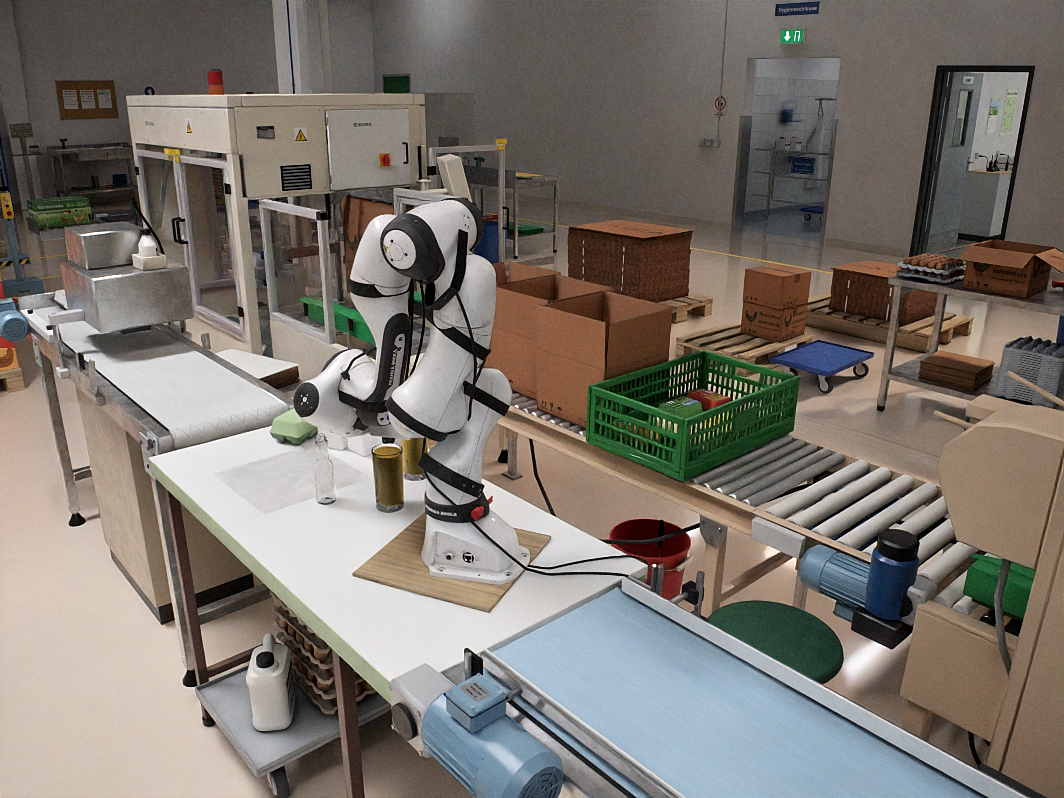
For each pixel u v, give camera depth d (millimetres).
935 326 5189
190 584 2297
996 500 1584
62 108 13424
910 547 1887
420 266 1405
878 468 2577
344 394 1685
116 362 2876
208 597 3014
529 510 1939
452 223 1443
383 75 16682
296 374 3780
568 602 1589
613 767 1170
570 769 1171
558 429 2875
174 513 2213
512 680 1299
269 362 3815
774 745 1209
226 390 2611
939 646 1879
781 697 1307
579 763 1181
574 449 2865
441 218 1430
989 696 1813
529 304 3023
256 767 2103
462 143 10363
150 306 2909
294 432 2254
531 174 9632
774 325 5779
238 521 1879
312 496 1996
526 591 1624
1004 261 4156
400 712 1282
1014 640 1767
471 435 1621
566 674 1361
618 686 1333
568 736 1228
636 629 1476
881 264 6748
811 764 1173
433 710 1219
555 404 2948
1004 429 1545
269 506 1946
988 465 1582
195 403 2501
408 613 1553
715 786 1137
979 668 1817
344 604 1578
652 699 1304
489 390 1611
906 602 1918
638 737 1226
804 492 2412
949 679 1878
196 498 1983
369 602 1585
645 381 2858
